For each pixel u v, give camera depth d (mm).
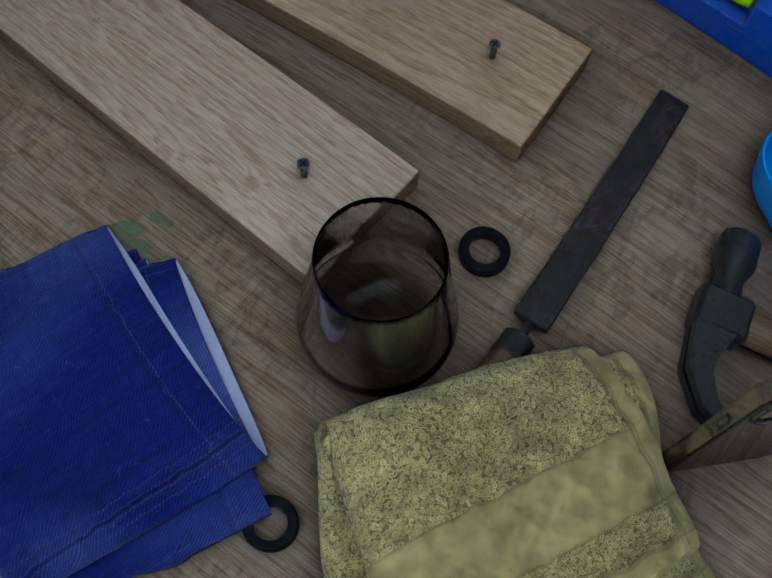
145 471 471
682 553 437
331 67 588
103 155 561
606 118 575
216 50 569
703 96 584
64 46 571
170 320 509
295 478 484
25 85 583
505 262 526
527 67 566
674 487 482
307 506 478
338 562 443
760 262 536
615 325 519
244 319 519
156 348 499
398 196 534
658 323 520
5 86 583
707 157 565
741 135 573
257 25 602
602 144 567
